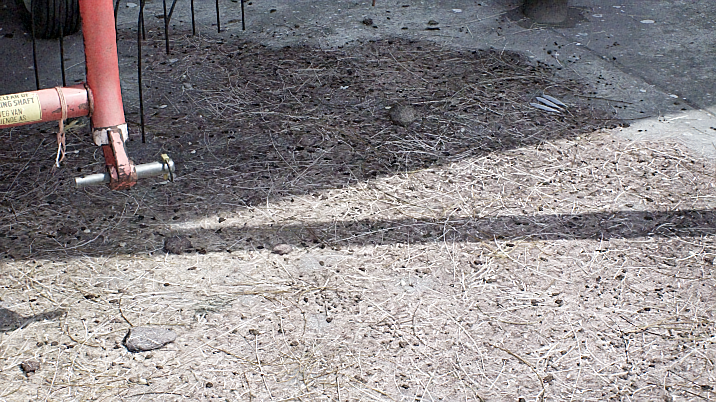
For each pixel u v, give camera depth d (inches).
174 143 141.23
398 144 142.84
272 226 126.44
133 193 131.34
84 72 157.05
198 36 168.04
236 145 141.30
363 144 142.43
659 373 107.59
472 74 160.43
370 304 114.89
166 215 127.59
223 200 130.63
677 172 139.39
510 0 183.96
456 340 110.74
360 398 103.34
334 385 104.56
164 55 162.08
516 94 155.67
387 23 174.58
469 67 162.48
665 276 120.87
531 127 147.81
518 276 120.00
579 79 160.40
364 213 129.28
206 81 155.72
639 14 180.87
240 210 128.62
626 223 129.23
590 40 171.78
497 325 112.90
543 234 126.84
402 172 136.83
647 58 167.05
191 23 172.12
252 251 122.22
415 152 141.37
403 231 126.37
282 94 153.33
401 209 130.23
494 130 146.85
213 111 148.69
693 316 114.98
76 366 105.46
